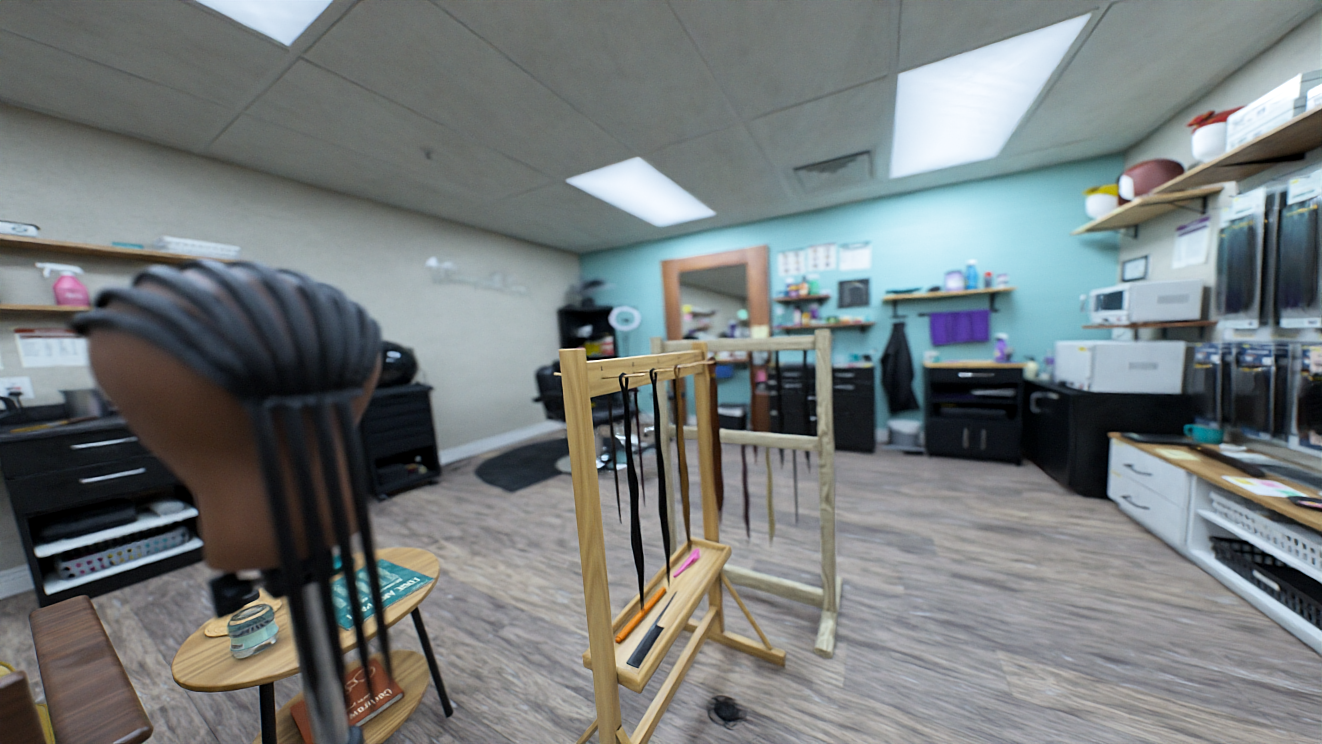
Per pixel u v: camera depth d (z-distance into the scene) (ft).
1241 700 2.926
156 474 5.040
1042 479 7.281
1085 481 6.397
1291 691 2.981
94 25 3.791
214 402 0.761
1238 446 4.973
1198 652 3.363
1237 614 3.777
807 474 8.020
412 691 2.782
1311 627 3.348
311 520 0.815
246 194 6.739
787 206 9.895
